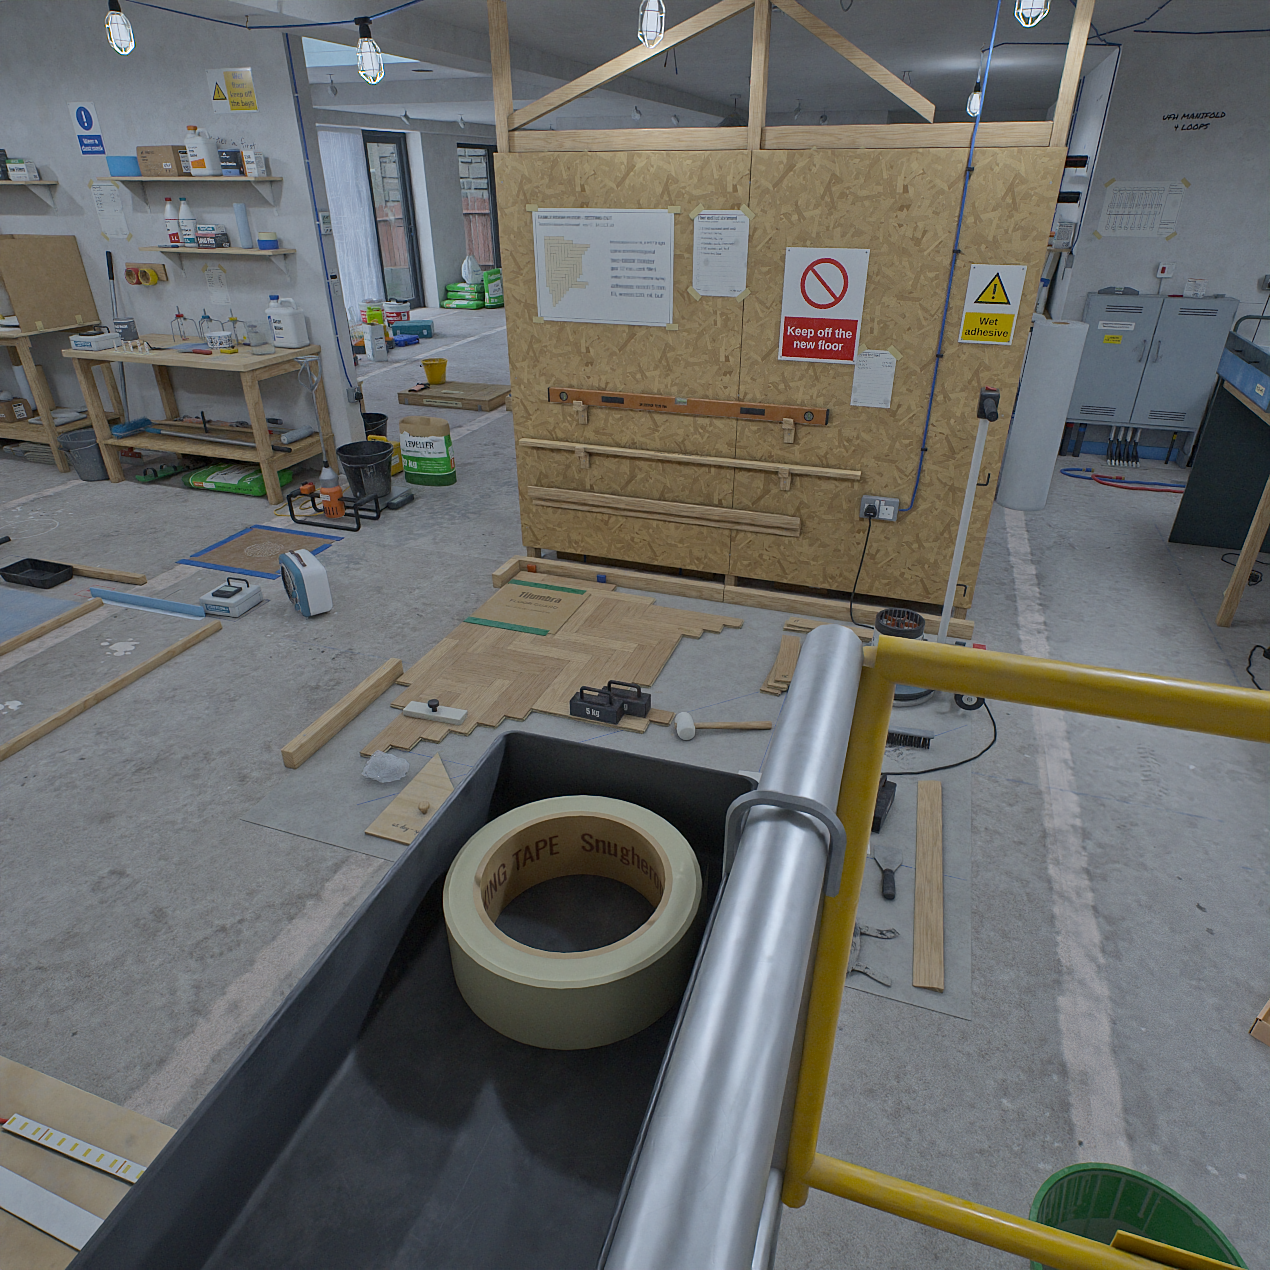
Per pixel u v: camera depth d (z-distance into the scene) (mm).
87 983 1974
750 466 3433
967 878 2262
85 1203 757
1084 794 2574
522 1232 260
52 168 5021
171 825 2455
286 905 2185
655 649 3329
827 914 509
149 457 5674
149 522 4607
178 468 5336
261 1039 263
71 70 4685
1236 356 3655
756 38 2822
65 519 4649
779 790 315
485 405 6750
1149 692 387
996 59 5382
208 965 2019
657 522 3754
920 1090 1741
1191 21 4064
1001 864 2312
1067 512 4730
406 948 343
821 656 402
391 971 334
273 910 2170
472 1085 302
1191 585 3886
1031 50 4997
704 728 2839
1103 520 4620
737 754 2748
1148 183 4956
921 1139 1653
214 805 2533
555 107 3151
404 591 3838
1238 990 1954
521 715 2922
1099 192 5055
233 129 4527
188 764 2709
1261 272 4973
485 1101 297
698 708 2986
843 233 2985
